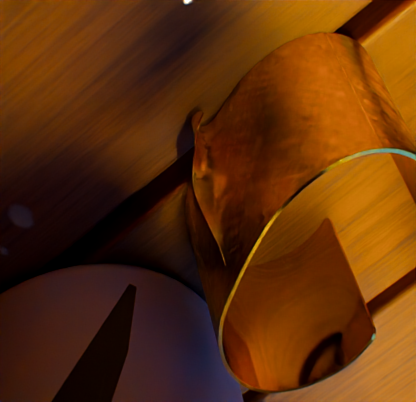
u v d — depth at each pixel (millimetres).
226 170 193
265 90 192
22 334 202
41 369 195
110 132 198
